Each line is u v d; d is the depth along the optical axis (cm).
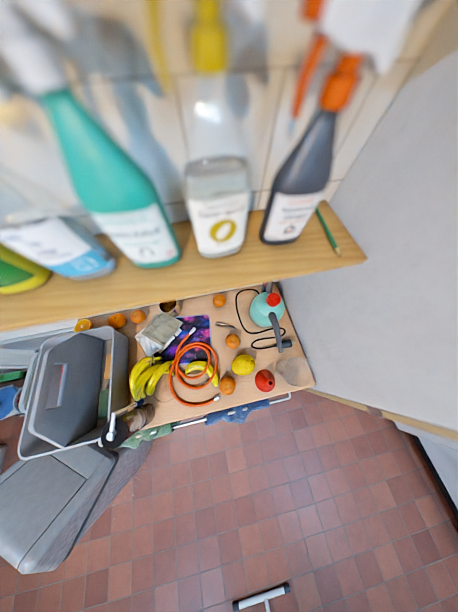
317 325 52.8
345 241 32.3
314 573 94.4
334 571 94.6
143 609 89.5
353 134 26.9
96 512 70.2
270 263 30.1
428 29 18.5
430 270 23.3
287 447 119.4
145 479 112.6
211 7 9.9
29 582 93.6
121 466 78.6
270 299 53.2
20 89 16.7
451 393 23.5
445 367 23.6
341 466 114.6
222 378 56.5
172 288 28.1
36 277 27.1
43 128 19.5
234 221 23.7
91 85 17.4
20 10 9.2
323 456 117.0
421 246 23.7
